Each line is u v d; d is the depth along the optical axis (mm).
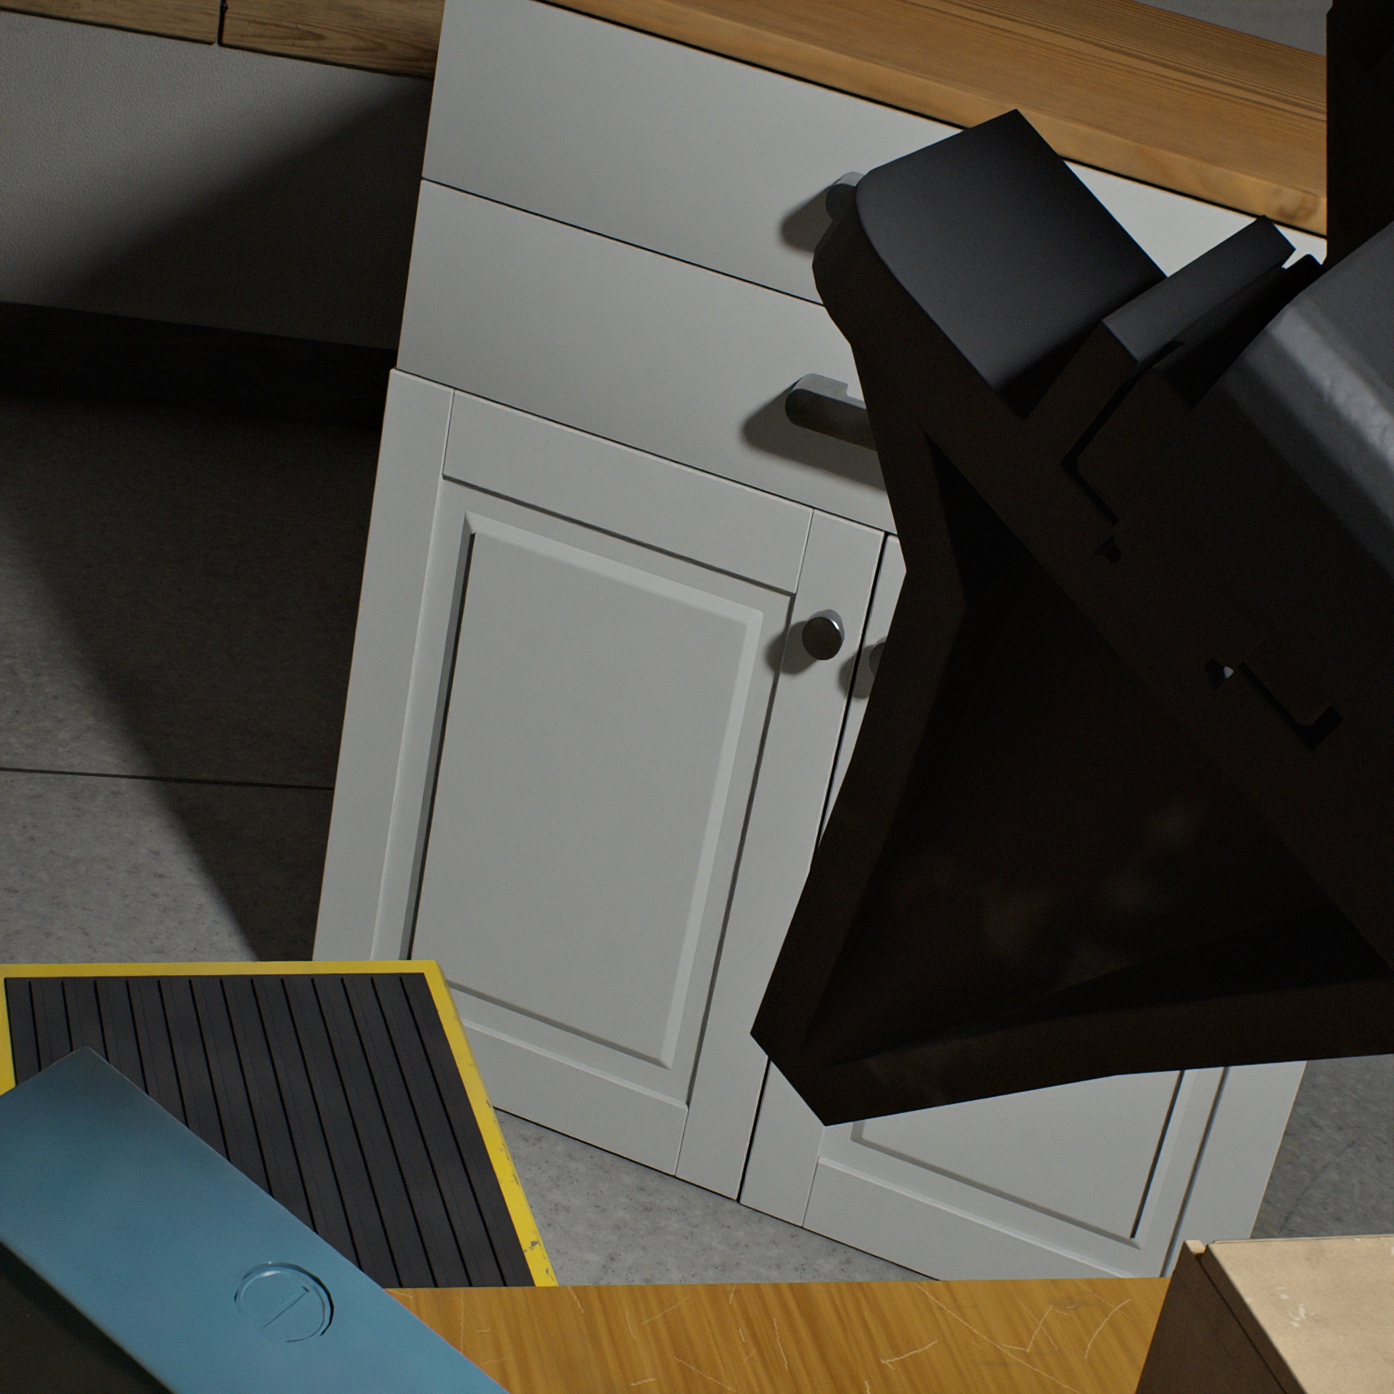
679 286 1574
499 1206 933
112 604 2428
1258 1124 1658
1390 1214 1990
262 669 2379
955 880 183
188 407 2930
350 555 2665
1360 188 185
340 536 2704
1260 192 1454
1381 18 180
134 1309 317
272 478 2804
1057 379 130
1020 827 177
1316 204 1447
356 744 1758
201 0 2717
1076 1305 526
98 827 2056
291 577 2580
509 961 1783
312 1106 961
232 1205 339
